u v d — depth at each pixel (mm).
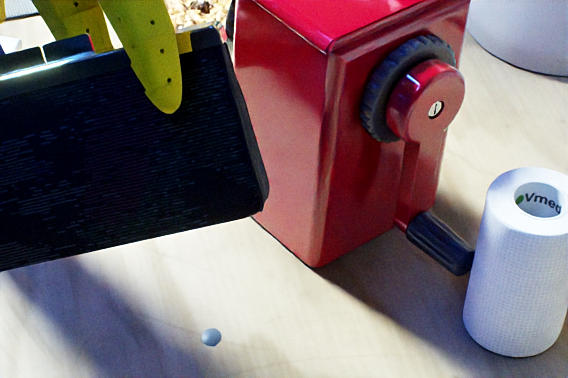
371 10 628
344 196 670
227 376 641
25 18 825
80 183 519
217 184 513
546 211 641
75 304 666
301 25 620
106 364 641
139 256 692
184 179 514
